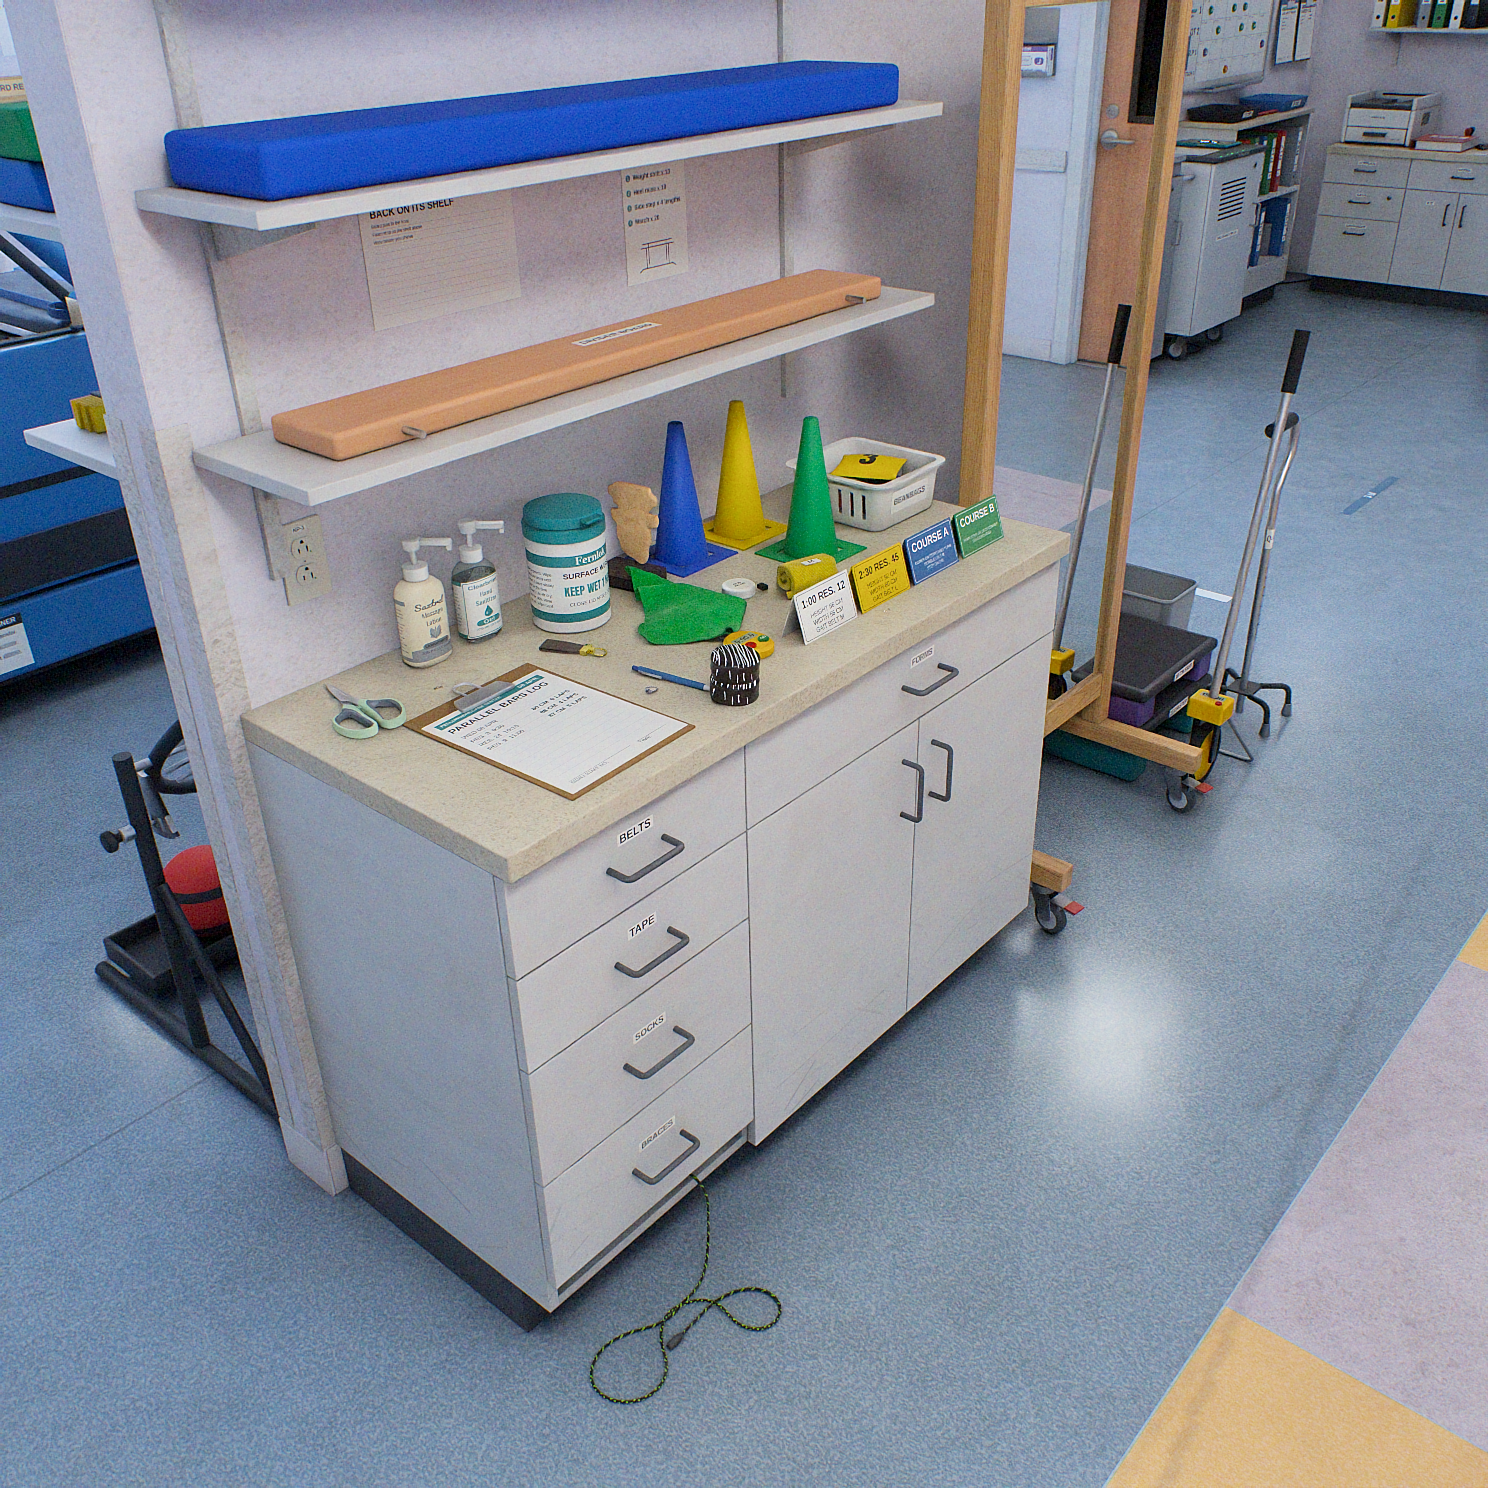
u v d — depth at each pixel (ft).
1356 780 11.264
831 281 7.735
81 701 12.919
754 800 6.494
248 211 4.787
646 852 5.993
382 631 6.786
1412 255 24.995
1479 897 9.873
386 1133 7.089
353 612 6.621
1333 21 25.893
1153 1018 8.842
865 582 7.116
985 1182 7.706
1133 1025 8.789
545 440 7.203
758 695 6.350
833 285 7.644
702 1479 6.248
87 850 10.758
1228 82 23.920
